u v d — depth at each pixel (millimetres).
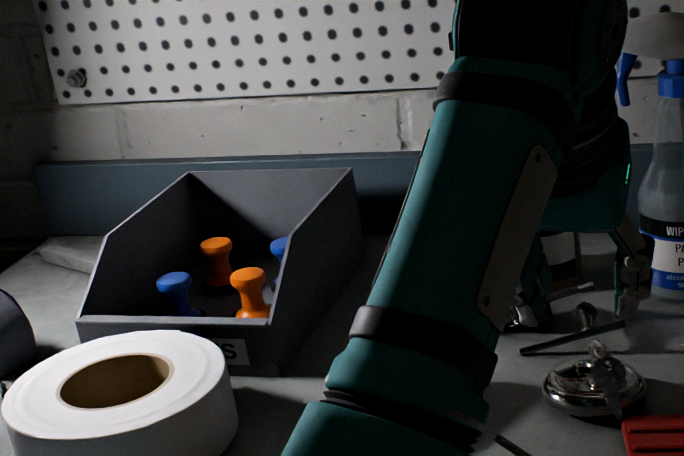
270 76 1110
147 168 1191
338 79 1090
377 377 453
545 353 865
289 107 1136
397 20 1047
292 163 1138
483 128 484
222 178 1098
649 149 1024
